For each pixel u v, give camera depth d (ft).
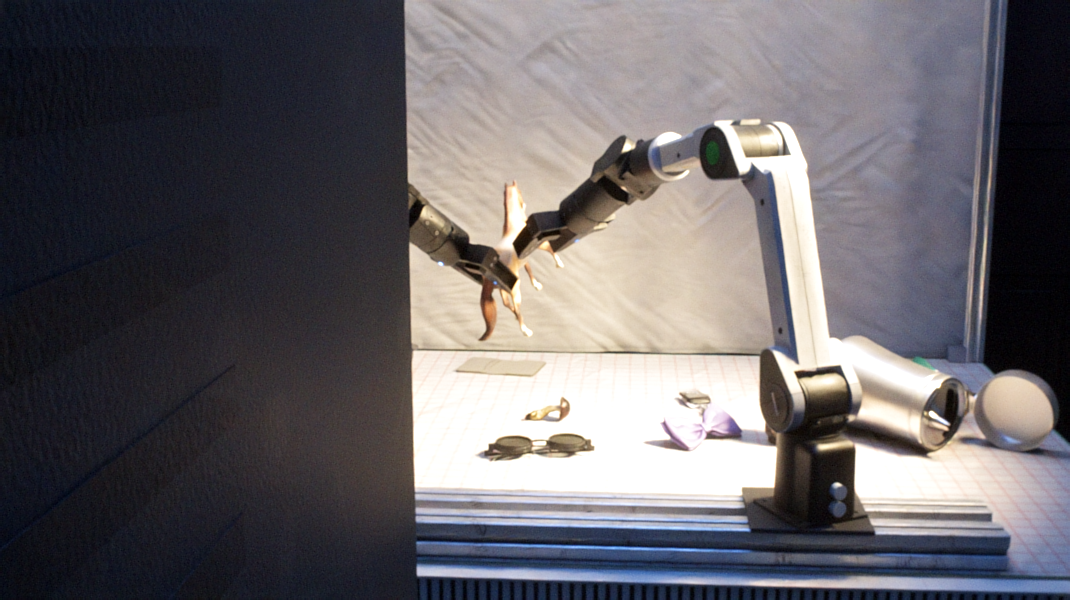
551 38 7.160
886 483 5.245
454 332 7.551
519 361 7.219
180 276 0.514
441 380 6.871
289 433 0.683
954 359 7.221
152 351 0.488
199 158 0.537
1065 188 9.883
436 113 7.302
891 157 7.129
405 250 1.014
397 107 0.972
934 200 7.176
